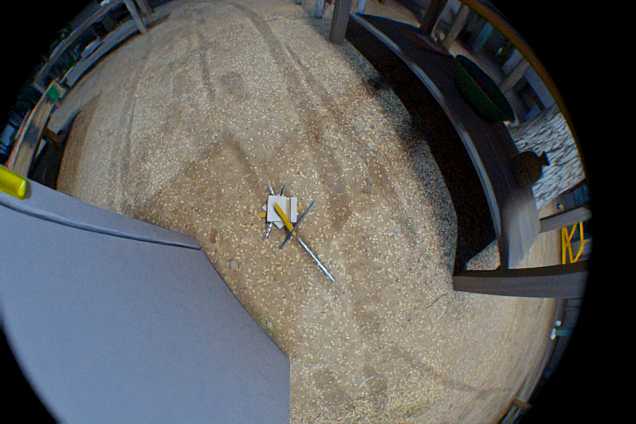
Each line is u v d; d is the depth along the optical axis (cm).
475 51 90.3
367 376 48.7
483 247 54.8
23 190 5.0
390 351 50.0
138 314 17.0
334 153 60.5
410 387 46.6
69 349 5.5
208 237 56.5
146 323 17.2
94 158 63.4
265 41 73.1
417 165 60.1
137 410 7.2
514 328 45.8
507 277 27.6
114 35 119.4
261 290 54.0
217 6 92.4
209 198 58.4
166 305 23.4
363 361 49.8
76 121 71.8
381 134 62.0
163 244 36.5
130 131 64.6
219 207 57.9
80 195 60.3
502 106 33.7
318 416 46.0
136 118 65.9
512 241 33.3
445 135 62.9
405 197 58.1
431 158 60.7
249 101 64.6
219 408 15.5
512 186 36.3
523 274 22.1
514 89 91.0
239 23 79.5
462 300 51.7
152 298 21.5
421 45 45.9
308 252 55.6
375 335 51.2
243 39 74.2
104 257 16.7
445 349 48.7
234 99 65.0
